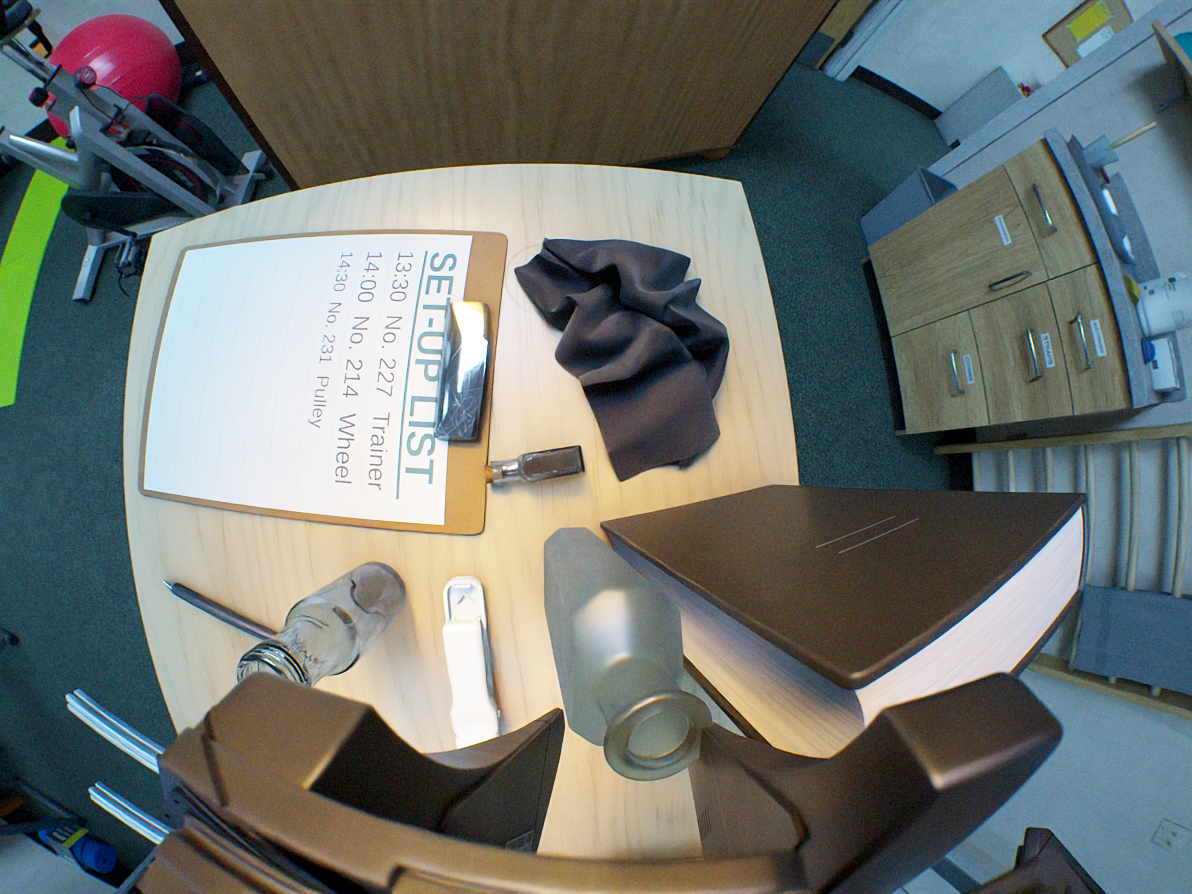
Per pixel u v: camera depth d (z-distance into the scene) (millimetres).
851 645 60
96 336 807
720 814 63
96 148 383
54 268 754
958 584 65
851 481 1171
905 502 144
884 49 1192
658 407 265
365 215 261
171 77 682
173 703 200
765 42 627
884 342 1224
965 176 929
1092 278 415
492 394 266
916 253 947
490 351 264
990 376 766
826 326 1202
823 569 102
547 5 433
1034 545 63
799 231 1223
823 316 1203
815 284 1211
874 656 54
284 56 322
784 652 77
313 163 548
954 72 1149
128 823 145
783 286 1185
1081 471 685
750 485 289
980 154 826
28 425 708
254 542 231
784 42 631
